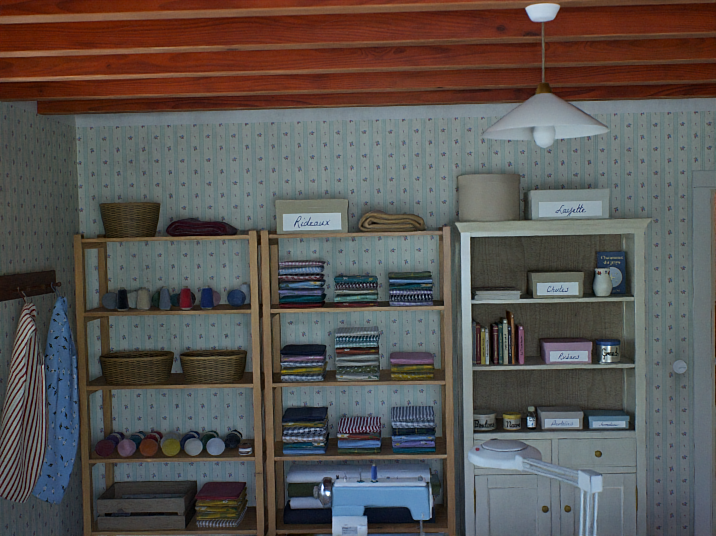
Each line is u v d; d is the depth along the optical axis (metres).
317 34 2.672
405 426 4.154
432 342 4.473
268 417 4.122
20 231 3.785
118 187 4.489
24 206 3.832
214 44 2.683
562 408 4.241
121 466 4.549
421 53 3.086
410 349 4.478
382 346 4.481
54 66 3.127
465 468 4.121
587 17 2.645
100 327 4.461
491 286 4.422
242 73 3.128
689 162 4.396
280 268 4.481
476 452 2.596
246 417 4.518
